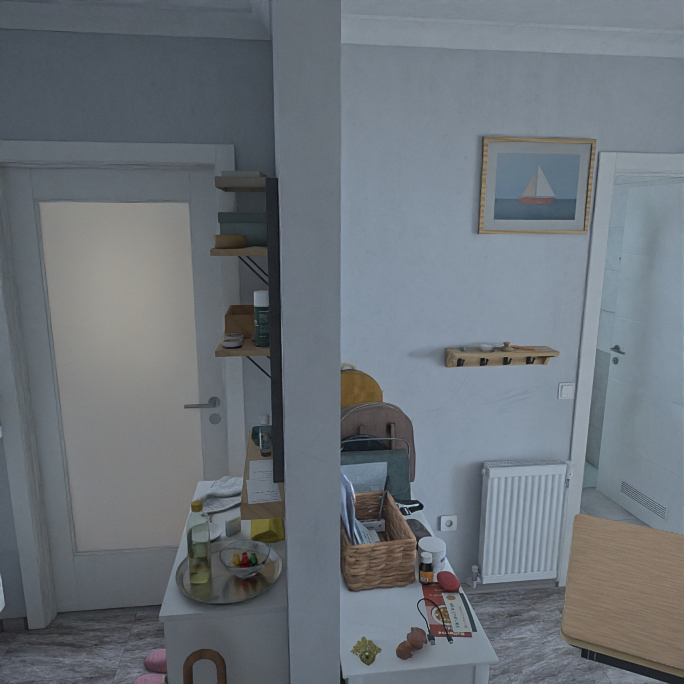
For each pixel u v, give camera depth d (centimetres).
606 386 411.4
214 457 258.0
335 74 88.8
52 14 202.7
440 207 238.3
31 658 237.8
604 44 230.3
